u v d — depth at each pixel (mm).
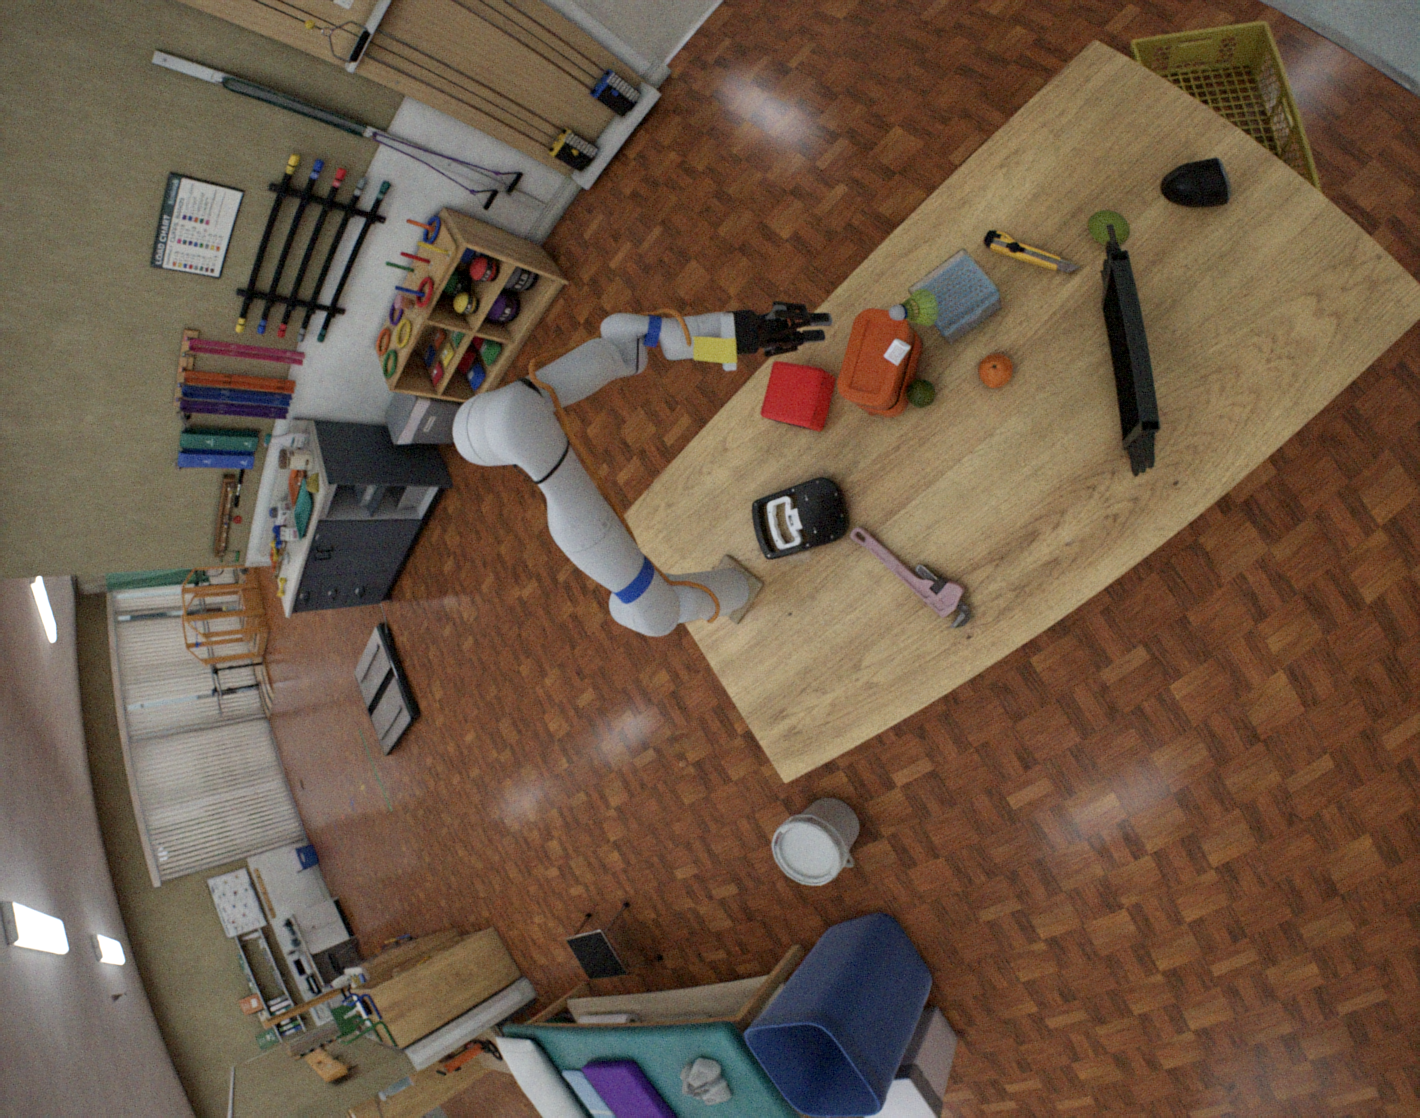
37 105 841
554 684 2735
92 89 924
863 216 1653
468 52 1583
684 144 2071
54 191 1065
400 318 2389
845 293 982
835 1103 1250
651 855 2411
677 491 1253
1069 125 683
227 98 1246
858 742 1022
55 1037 1525
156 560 2725
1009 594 846
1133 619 1267
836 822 1703
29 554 1999
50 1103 1178
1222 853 1073
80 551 2255
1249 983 960
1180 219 606
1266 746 1021
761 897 2055
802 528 1074
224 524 2862
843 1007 1307
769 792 2015
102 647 6106
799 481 1072
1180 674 1184
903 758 1699
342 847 5638
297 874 6470
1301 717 962
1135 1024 1161
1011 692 1487
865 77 1565
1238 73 851
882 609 985
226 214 1591
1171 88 560
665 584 887
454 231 2091
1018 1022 1407
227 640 6931
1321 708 927
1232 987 990
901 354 828
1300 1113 766
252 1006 4732
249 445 2510
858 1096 1232
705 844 2215
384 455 2977
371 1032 3124
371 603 3725
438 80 1626
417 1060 2431
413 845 4135
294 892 6271
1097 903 1294
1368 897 781
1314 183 727
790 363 993
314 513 2655
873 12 1495
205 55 1080
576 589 2588
